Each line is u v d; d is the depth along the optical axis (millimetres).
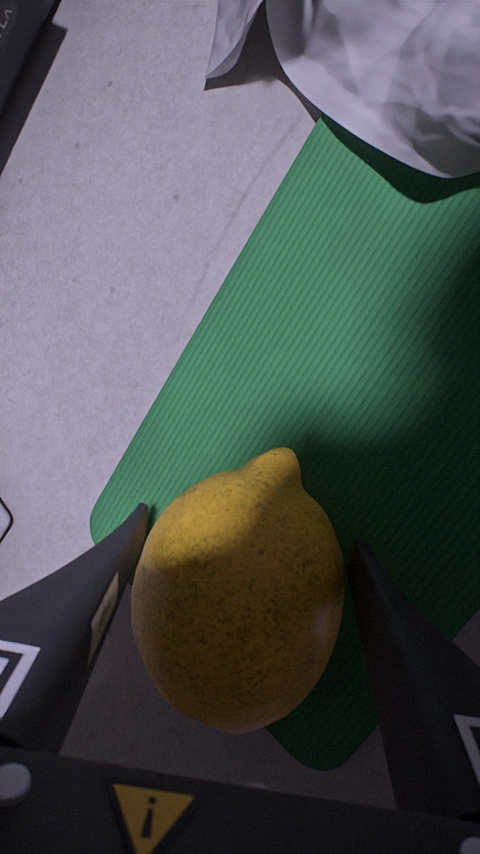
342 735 218
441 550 202
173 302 268
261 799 80
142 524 182
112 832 72
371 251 217
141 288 277
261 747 240
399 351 211
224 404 248
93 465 290
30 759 81
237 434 244
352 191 222
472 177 200
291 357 233
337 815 79
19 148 324
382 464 213
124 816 74
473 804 92
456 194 203
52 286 307
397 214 213
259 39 249
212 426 250
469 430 199
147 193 277
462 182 202
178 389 260
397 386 211
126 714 276
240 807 78
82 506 293
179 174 268
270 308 238
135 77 283
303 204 232
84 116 299
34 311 314
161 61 275
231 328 247
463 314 201
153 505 265
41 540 307
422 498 206
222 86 258
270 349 237
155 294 273
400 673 126
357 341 219
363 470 217
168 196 271
